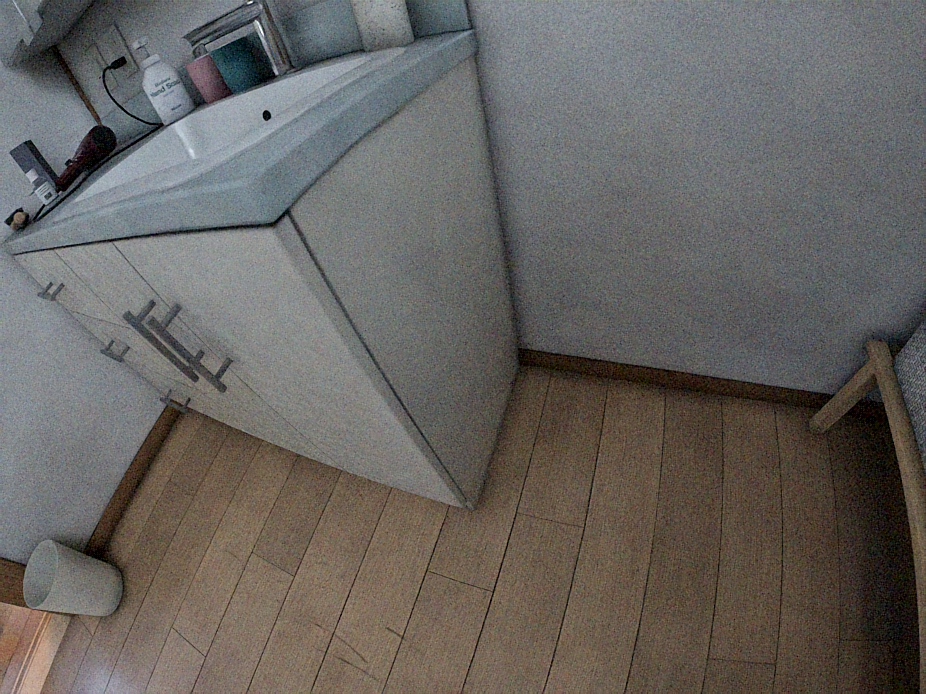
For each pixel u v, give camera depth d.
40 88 0.554
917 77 0.258
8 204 0.568
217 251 0.276
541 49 0.448
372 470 0.750
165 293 0.386
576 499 0.833
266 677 0.653
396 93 0.317
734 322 0.722
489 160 0.611
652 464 0.846
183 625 0.735
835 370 0.705
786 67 0.343
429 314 0.485
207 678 0.648
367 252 0.339
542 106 0.519
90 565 0.731
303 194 0.251
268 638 0.714
